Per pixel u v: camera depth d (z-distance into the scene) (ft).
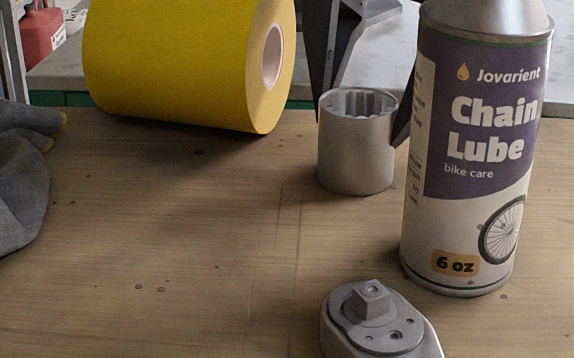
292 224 1.252
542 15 0.899
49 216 1.270
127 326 1.017
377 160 1.303
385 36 2.310
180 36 1.377
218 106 1.418
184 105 1.446
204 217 1.271
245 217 1.271
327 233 1.228
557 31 2.413
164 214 1.279
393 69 2.051
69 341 0.984
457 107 0.931
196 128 1.583
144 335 1.001
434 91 0.948
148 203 1.311
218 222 1.257
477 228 1.012
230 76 1.365
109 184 1.370
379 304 0.914
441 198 1.007
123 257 1.164
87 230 1.232
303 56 2.140
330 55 1.344
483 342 0.987
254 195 1.336
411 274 1.111
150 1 1.411
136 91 1.455
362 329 0.907
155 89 1.435
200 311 1.049
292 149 1.495
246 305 1.063
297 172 1.411
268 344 0.989
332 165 1.320
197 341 0.993
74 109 1.680
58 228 1.236
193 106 1.440
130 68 1.425
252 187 1.361
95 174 1.405
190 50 1.374
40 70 2.072
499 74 0.891
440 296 1.079
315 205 1.306
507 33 0.871
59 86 2.052
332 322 0.930
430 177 1.008
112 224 1.249
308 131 1.569
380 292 0.916
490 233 1.019
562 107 1.883
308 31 1.339
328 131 1.295
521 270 1.132
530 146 0.977
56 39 9.185
